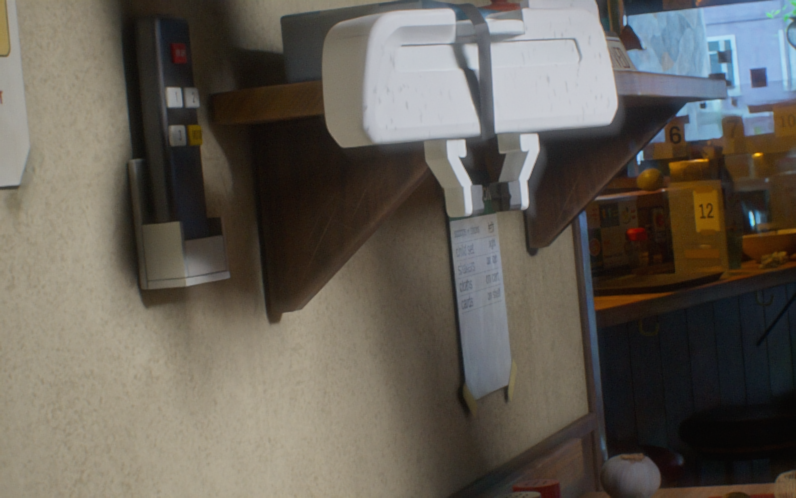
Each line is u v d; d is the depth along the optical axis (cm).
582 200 203.3
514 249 202.1
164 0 129.9
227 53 138.9
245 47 141.9
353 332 157.6
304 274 140.3
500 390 193.7
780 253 480.4
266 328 141.5
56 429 112.2
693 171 530.0
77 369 115.1
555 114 119.8
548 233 204.6
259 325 140.4
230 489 133.6
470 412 184.2
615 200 484.7
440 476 174.7
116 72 122.7
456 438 179.8
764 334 527.4
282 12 149.0
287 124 140.0
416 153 137.0
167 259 122.4
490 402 190.3
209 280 125.3
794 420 422.8
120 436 119.4
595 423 224.9
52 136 114.5
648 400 481.4
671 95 178.1
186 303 129.6
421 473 170.1
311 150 139.5
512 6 160.4
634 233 477.3
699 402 502.1
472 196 116.8
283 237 140.6
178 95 124.1
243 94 133.6
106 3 122.1
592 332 225.9
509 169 120.2
